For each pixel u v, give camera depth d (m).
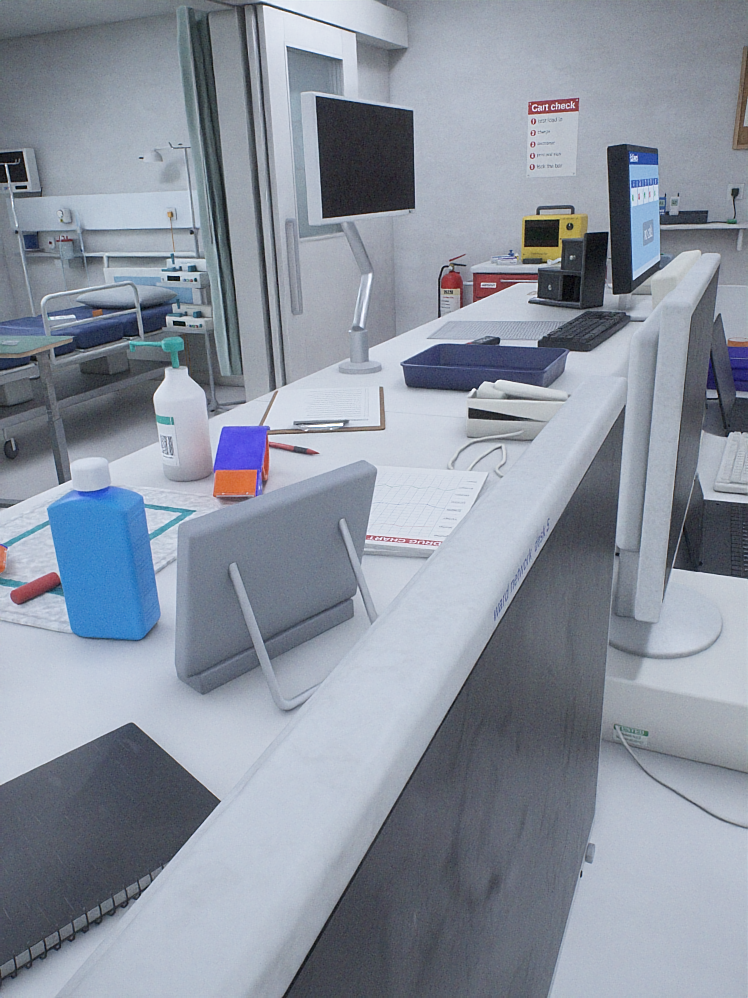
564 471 0.321
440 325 2.418
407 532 0.967
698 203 4.634
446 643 0.204
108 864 0.505
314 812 0.150
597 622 0.453
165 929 0.127
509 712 0.264
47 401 3.643
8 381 4.613
